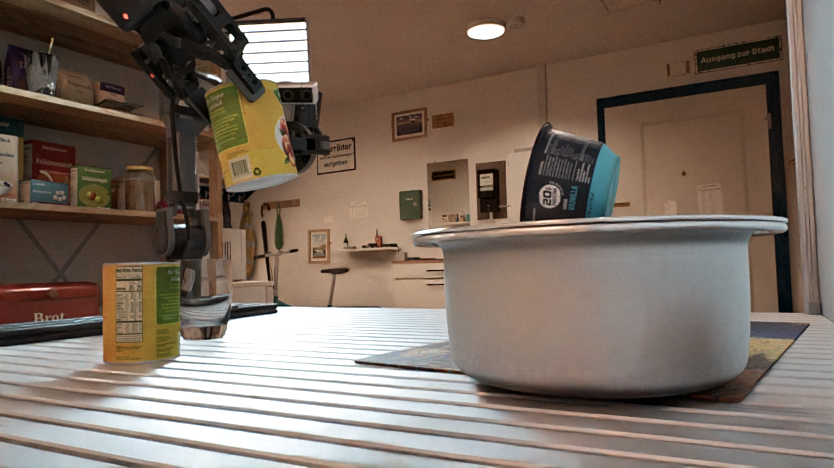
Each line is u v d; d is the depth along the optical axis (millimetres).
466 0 3437
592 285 364
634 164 4234
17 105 1697
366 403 406
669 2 3533
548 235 353
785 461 270
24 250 1896
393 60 4406
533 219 466
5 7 1708
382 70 4624
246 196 6062
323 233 5608
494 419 357
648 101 4209
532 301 379
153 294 622
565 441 309
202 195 5629
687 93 4075
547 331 374
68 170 1918
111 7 553
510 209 4564
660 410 367
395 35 3930
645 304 360
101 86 2032
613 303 361
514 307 386
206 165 5712
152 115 2321
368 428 343
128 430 353
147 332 616
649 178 4181
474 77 4855
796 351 581
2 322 1565
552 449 305
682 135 4084
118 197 2097
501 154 4751
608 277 362
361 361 569
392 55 4301
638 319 360
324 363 583
